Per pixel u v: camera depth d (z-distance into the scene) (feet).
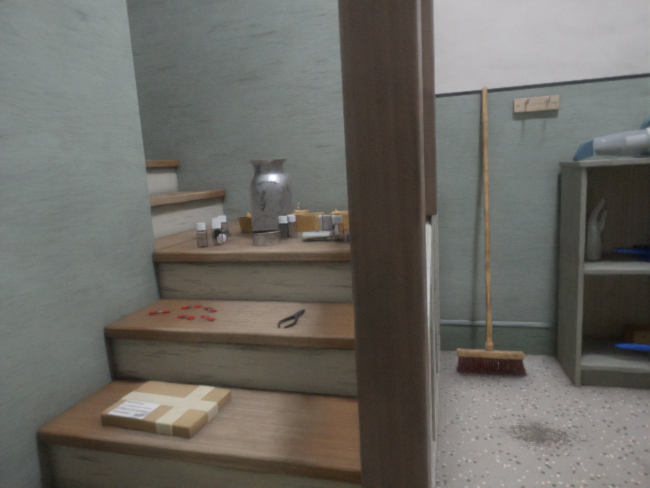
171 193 7.584
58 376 3.980
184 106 8.194
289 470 3.160
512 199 7.017
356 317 1.896
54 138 3.975
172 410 3.719
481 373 6.745
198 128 8.195
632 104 6.395
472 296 7.425
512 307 7.289
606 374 6.137
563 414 5.551
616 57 6.353
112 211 4.651
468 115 6.978
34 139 3.782
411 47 1.661
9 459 3.527
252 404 3.943
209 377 4.374
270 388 4.217
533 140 6.801
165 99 8.269
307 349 4.049
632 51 6.292
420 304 1.816
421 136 1.783
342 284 4.794
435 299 5.897
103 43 4.563
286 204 5.734
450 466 4.729
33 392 3.738
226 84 7.915
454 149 7.115
